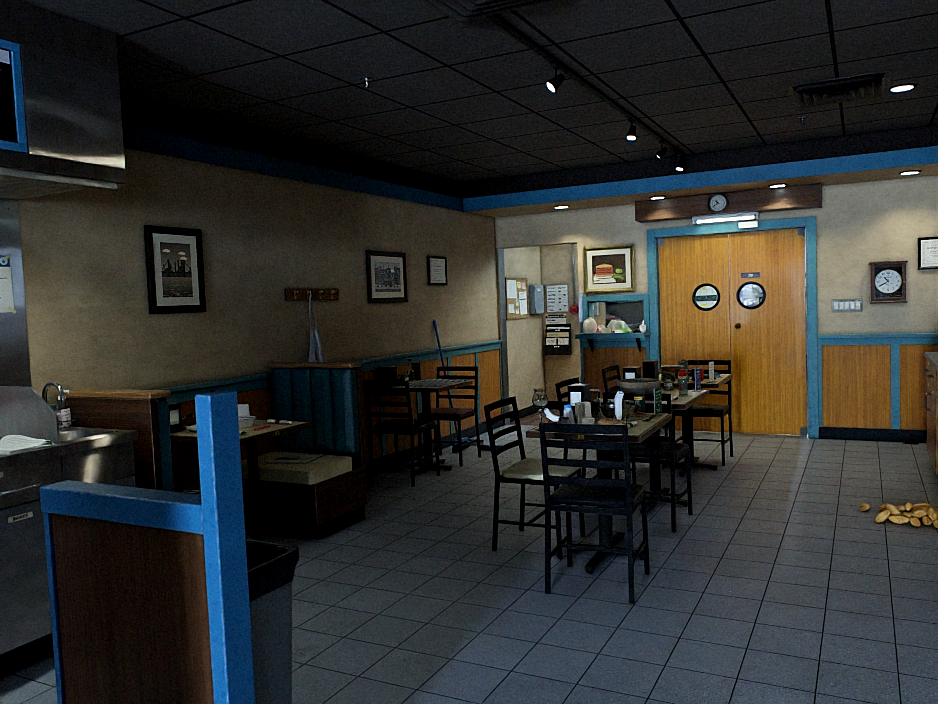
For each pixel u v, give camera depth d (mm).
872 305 7092
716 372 6398
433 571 4132
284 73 4098
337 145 5963
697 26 3633
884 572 3855
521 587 3850
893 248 6981
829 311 7260
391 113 5040
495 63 4072
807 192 7045
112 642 1987
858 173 6503
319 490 4758
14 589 3056
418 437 6931
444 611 3589
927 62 4373
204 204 4908
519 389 9363
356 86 4393
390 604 3699
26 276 3861
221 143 5024
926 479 5663
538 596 3724
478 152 6466
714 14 3485
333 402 5138
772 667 2929
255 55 3791
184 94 4414
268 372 5423
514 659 3079
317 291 5885
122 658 1973
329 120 5161
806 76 4560
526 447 7520
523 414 9467
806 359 7468
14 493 3059
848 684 2781
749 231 7620
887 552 4143
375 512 5365
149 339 4523
